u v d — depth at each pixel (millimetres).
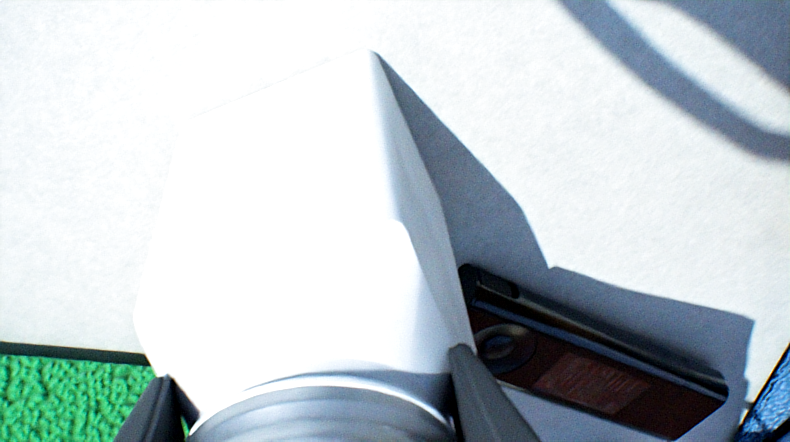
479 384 95
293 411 87
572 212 177
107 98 146
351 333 96
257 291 99
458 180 168
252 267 104
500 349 186
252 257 105
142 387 183
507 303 178
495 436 85
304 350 94
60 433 173
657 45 150
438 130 159
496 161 165
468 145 162
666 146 167
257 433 86
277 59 145
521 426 86
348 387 89
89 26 136
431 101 154
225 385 96
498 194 172
